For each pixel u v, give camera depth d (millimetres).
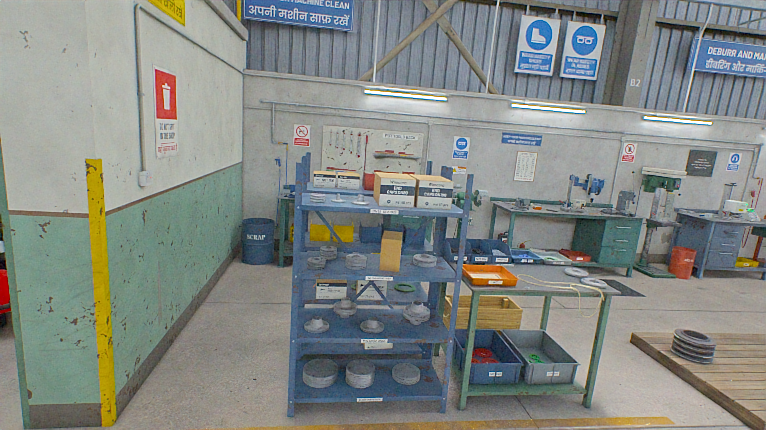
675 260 6046
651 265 6426
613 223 5672
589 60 6423
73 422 2302
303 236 2736
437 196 2446
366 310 2870
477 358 3113
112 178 2202
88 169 2039
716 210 6666
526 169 6112
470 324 2579
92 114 1994
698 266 6143
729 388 3034
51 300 2148
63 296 2152
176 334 3308
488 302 3772
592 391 2818
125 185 2347
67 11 1892
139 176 2500
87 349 2227
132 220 2453
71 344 2210
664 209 5997
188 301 3564
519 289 2546
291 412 2511
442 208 2466
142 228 2592
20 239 2066
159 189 2825
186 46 3219
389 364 2951
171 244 3098
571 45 6334
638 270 6212
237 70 4994
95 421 2318
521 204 5443
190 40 3303
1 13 1860
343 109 5525
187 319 3562
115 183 2235
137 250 2538
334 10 5764
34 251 2087
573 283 2708
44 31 1896
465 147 5914
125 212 2362
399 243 2465
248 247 5108
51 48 1914
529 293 2597
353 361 2778
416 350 3175
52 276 2124
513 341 3303
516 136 5986
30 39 1895
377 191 2492
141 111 2464
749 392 3006
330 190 2868
